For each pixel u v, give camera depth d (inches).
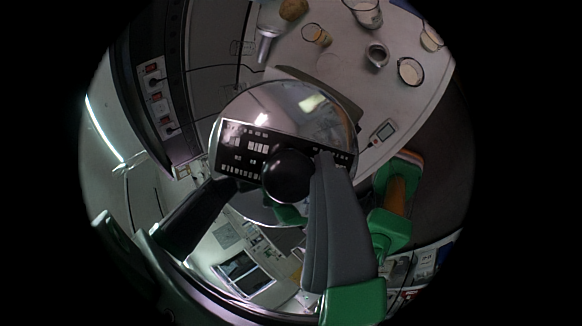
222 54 16.54
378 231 14.34
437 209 15.17
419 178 18.57
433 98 3.34
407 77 4.38
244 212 3.74
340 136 3.30
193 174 134.27
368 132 9.99
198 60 14.41
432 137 16.89
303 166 2.07
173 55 10.35
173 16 4.82
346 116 3.20
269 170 2.09
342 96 9.35
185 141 24.49
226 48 16.02
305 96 3.14
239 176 3.45
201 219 2.90
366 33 5.23
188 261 64.26
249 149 3.32
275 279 79.99
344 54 8.08
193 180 121.17
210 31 11.40
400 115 6.76
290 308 49.02
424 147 20.44
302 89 3.10
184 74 14.40
